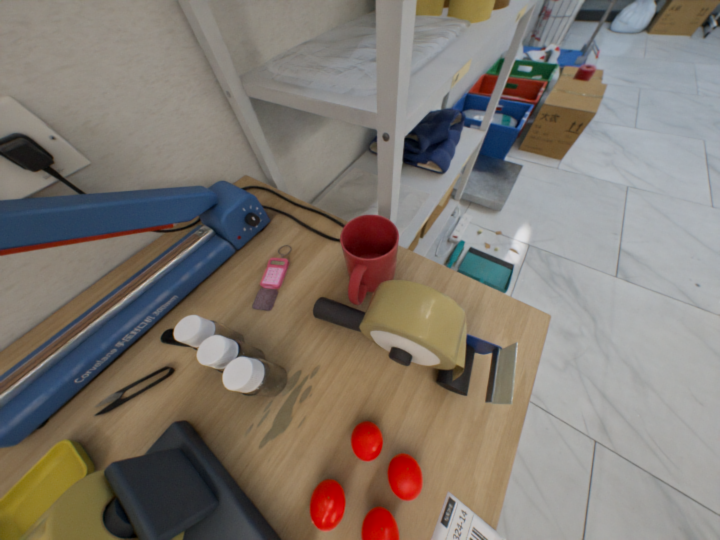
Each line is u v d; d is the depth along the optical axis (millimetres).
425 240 1189
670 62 2303
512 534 700
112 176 388
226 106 483
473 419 263
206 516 220
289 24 514
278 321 347
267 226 460
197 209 351
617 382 887
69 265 393
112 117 359
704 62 2244
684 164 1504
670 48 2480
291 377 303
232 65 419
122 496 175
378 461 250
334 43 467
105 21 316
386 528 201
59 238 246
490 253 1253
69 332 307
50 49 291
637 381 884
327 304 318
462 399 274
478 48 437
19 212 219
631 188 1427
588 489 738
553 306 1067
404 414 271
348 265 320
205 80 435
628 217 1309
